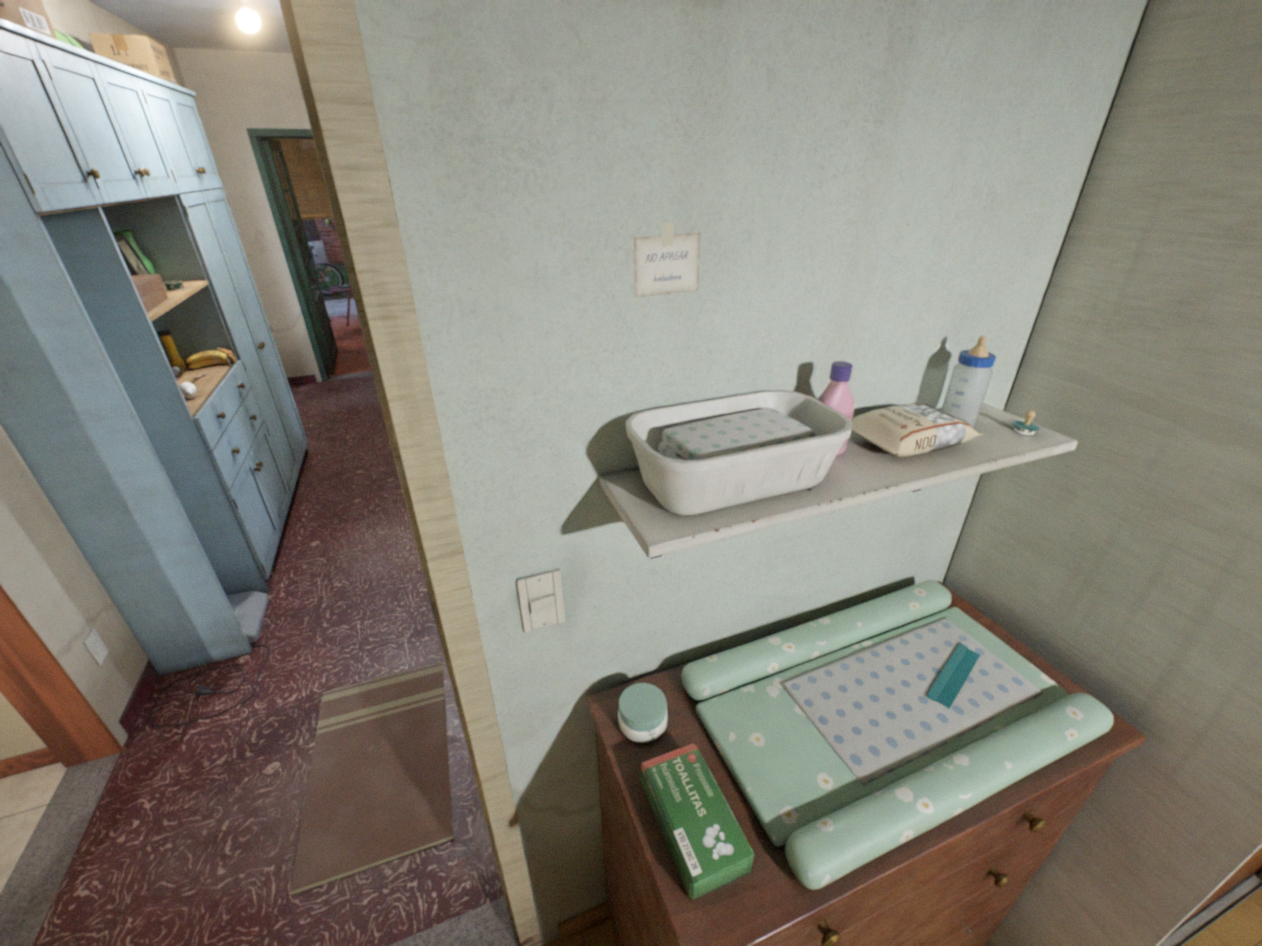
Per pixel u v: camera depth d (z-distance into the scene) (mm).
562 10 568
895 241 852
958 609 1212
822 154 743
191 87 4111
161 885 1610
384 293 621
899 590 1227
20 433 1738
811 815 833
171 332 2760
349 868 1639
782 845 817
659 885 773
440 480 749
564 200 652
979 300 975
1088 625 1062
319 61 513
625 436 835
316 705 2142
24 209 1515
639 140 652
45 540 1823
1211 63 767
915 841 820
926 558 1297
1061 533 1078
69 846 1704
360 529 3175
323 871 1633
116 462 1869
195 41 3800
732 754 920
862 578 1238
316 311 5213
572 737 1121
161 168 2407
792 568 1130
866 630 1135
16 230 1528
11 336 1625
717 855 762
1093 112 877
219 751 1977
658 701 973
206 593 2187
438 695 2170
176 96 2747
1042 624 1149
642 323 760
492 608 893
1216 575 866
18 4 1625
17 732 1852
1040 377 1060
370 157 560
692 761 882
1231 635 863
